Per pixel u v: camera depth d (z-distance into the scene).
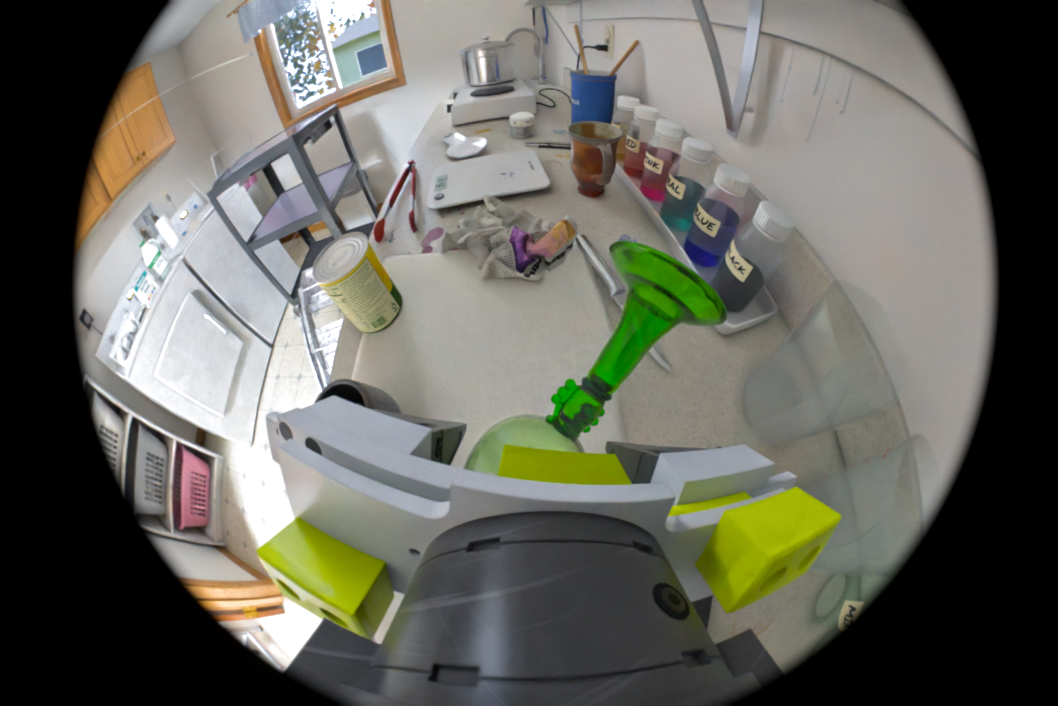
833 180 0.175
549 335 0.296
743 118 0.290
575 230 0.359
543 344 0.290
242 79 0.832
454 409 0.248
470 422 0.239
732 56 0.252
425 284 0.351
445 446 0.098
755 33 0.177
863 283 0.156
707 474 0.062
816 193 0.206
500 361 0.280
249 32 0.574
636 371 0.264
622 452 0.112
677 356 0.269
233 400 0.817
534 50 1.304
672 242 0.353
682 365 0.262
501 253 0.335
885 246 0.120
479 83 0.849
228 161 1.228
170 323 0.484
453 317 0.317
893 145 0.079
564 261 0.363
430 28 1.147
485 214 0.391
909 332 0.090
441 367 0.277
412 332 0.306
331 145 1.562
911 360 0.083
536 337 0.296
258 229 1.016
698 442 0.208
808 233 0.233
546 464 0.053
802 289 0.241
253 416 0.933
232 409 0.788
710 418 0.221
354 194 1.667
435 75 1.410
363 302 0.264
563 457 0.057
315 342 1.047
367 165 1.784
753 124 0.276
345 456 0.050
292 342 1.319
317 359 1.011
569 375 0.266
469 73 0.827
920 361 0.070
